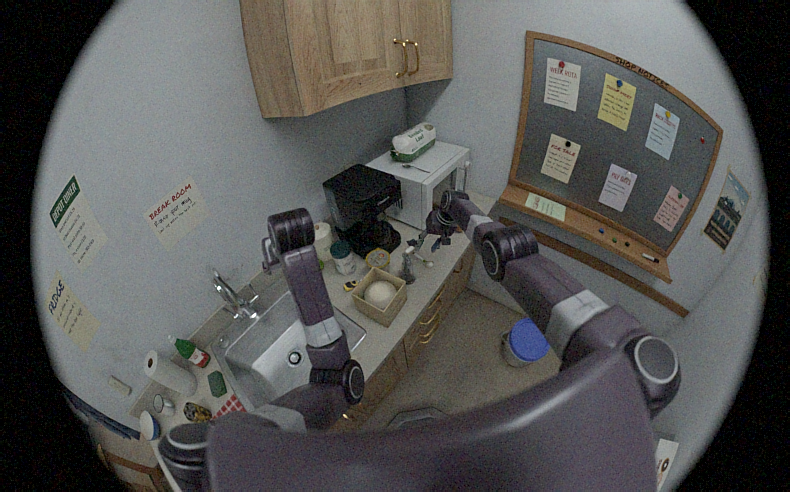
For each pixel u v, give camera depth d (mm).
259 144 674
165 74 279
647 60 303
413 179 938
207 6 243
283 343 896
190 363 614
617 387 74
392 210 1141
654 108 403
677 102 286
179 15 187
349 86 548
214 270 608
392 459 74
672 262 623
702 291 451
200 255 616
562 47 547
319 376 372
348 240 1017
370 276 817
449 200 651
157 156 378
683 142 352
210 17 281
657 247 669
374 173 876
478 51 794
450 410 1219
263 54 428
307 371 806
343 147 1006
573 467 51
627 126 553
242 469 58
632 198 695
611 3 242
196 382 560
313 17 351
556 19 477
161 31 173
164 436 71
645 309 861
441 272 927
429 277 914
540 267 311
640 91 415
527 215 1188
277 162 767
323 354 371
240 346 744
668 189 517
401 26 564
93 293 218
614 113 567
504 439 74
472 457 71
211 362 641
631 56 354
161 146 378
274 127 693
